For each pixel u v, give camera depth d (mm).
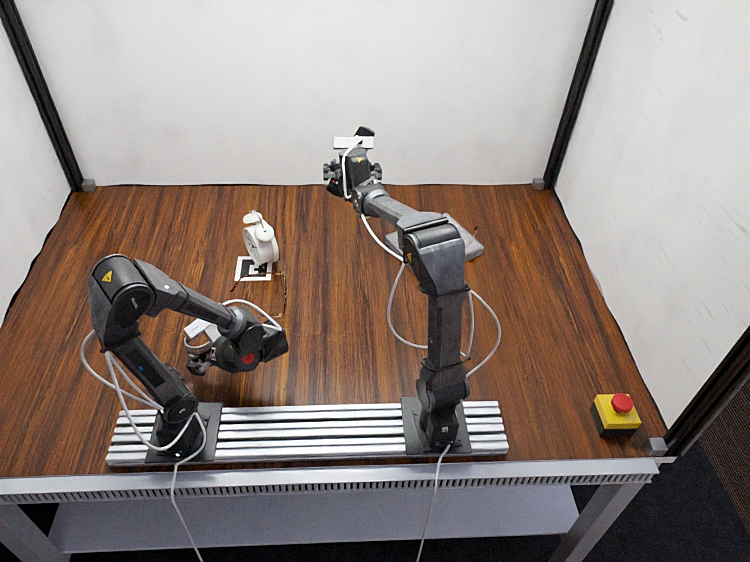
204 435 1046
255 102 1562
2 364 1251
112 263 809
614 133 1400
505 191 1764
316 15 1410
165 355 1281
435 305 918
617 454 1140
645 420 1197
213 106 1569
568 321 1389
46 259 1489
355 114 1600
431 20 1425
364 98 1569
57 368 1247
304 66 1497
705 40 1053
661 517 1835
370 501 1598
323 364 1275
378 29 1440
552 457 1131
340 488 1105
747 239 950
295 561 1707
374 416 1151
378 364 1280
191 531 1526
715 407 1014
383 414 1154
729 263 993
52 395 1199
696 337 1089
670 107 1165
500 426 1142
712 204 1032
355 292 1437
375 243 1573
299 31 1432
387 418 1158
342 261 1517
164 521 1543
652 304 1233
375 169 1321
